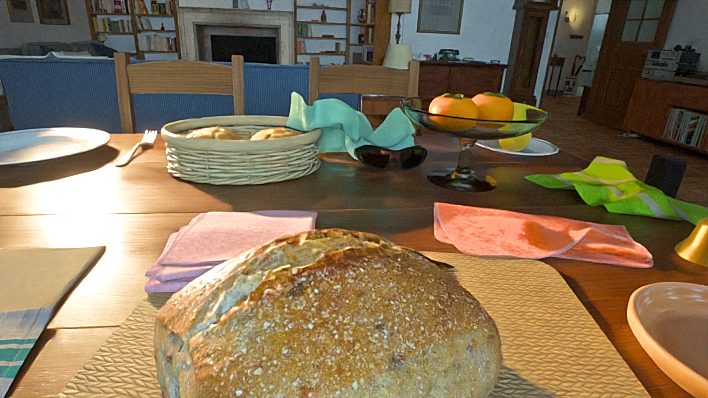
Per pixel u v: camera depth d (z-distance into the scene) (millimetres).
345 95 2703
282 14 5760
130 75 1166
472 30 5118
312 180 661
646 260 446
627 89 5095
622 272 428
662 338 318
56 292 350
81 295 353
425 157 746
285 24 5819
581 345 313
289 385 172
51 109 2482
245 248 409
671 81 4173
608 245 463
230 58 5806
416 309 213
